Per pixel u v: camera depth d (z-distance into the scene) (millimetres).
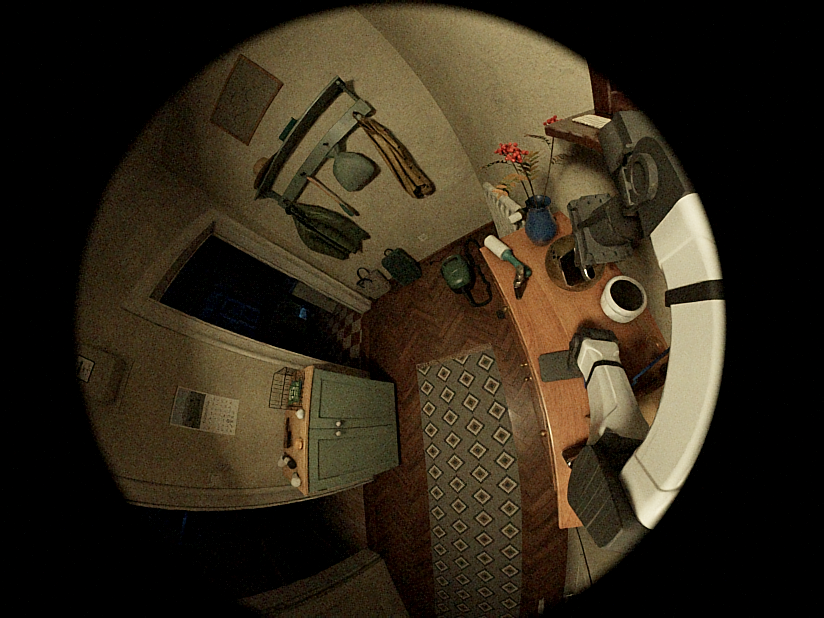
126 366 294
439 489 963
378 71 445
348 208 1381
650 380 152
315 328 3474
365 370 1969
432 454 1127
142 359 391
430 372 1435
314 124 707
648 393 123
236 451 673
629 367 198
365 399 1232
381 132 755
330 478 752
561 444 249
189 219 727
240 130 554
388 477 1253
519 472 726
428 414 1294
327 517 1419
